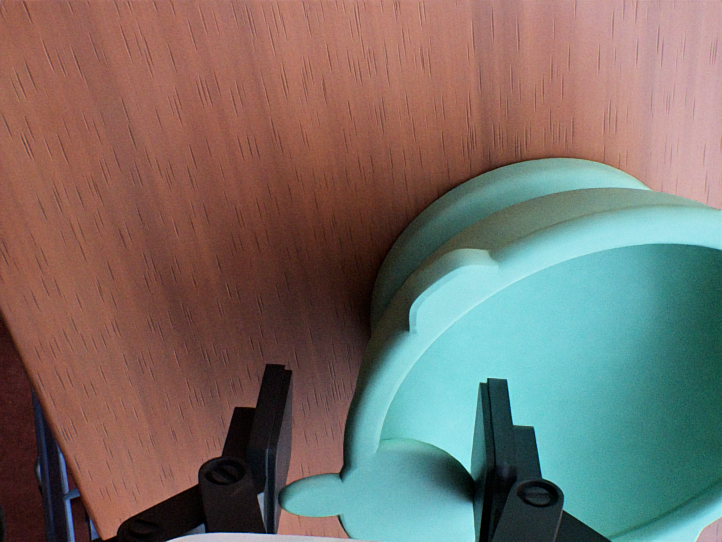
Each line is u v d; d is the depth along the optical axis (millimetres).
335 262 306
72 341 303
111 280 293
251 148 277
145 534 239
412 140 286
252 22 257
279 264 302
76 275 290
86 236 283
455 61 275
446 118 284
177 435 334
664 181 313
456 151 291
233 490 247
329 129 279
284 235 296
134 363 313
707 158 311
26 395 1711
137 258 291
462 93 281
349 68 270
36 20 246
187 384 322
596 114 294
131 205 280
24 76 254
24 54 250
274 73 266
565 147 298
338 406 341
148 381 318
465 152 292
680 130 303
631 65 287
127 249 288
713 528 423
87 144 267
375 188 293
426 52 271
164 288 299
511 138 293
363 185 292
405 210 300
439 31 269
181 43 256
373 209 297
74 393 315
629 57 285
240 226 291
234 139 275
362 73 271
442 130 286
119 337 306
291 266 303
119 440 330
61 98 259
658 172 311
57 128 263
